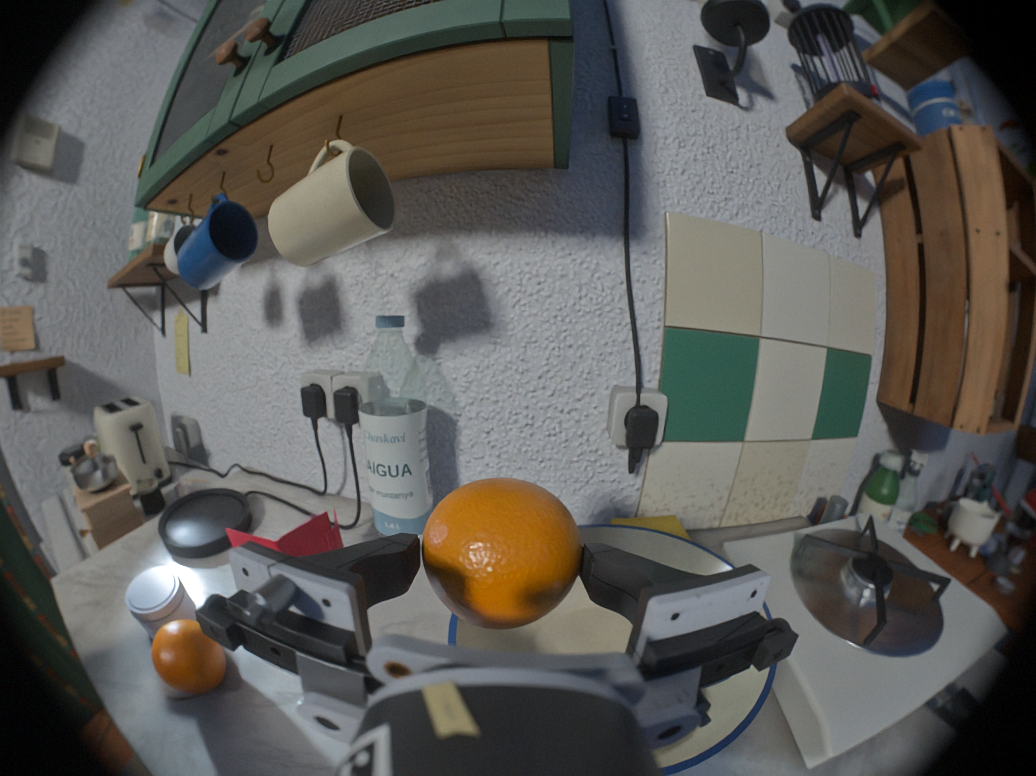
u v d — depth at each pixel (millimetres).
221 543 270
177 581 153
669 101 308
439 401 431
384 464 340
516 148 299
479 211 376
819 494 371
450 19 115
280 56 131
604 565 110
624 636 234
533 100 206
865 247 290
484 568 104
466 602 103
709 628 60
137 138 258
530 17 111
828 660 100
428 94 191
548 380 407
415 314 413
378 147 274
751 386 362
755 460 378
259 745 70
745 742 88
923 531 246
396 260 400
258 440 499
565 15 108
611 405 382
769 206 318
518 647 222
